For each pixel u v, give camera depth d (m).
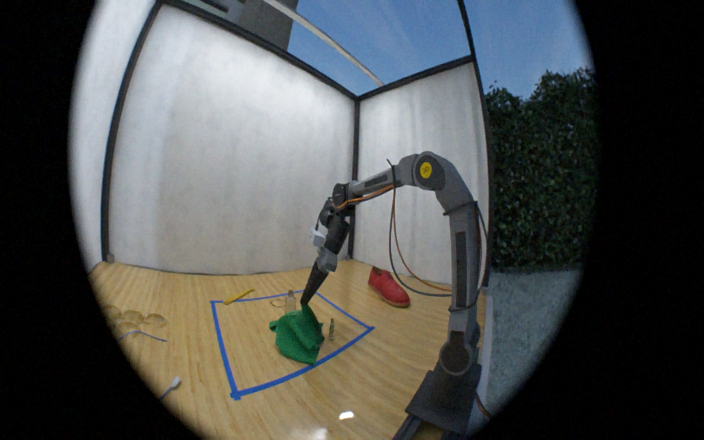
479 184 0.715
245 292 0.581
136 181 0.442
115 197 0.354
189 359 0.203
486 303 0.473
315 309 0.584
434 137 0.954
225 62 0.776
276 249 0.887
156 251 0.470
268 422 0.148
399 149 1.122
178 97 0.606
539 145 1.789
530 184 1.817
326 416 0.182
